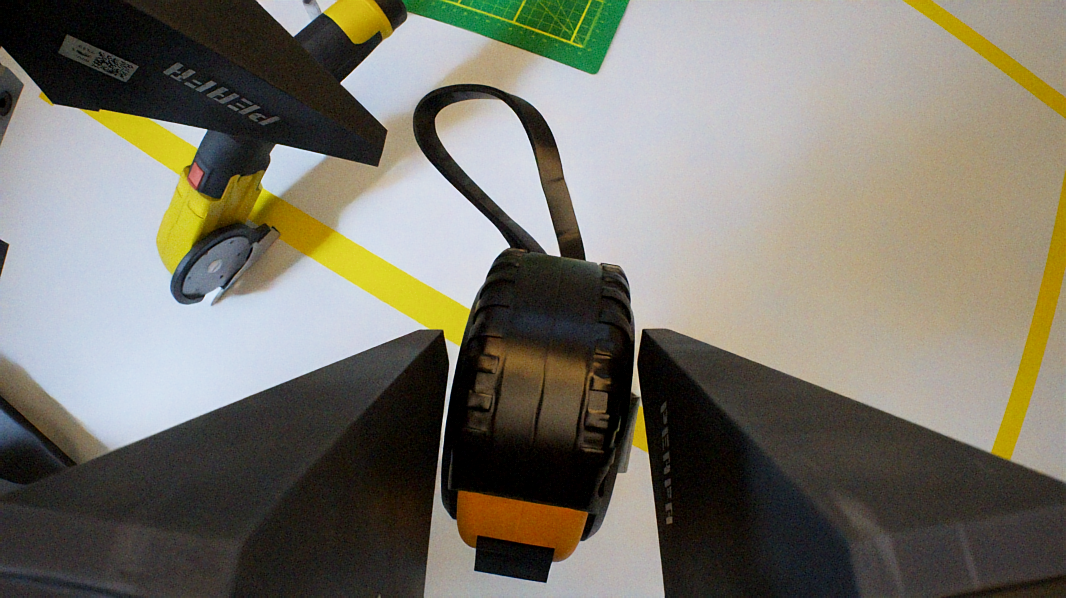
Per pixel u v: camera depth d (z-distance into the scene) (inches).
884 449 2.04
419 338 4.49
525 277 4.79
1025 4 20.51
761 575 2.04
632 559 16.84
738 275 18.12
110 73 4.06
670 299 17.93
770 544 1.98
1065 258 18.84
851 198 18.66
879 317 18.14
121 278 17.32
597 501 4.37
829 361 17.88
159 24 3.43
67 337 16.95
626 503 17.06
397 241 17.85
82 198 17.62
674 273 18.05
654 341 4.36
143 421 16.73
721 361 3.64
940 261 18.52
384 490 2.95
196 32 3.65
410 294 17.64
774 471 1.99
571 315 4.54
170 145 17.99
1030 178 19.24
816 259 18.31
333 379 3.23
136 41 3.63
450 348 17.48
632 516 17.02
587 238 18.08
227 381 17.05
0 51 18.30
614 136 18.57
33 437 14.73
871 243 18.48
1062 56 20.23
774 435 2.28
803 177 18.67
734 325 17.91
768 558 1.99
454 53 18.77
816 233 18.43
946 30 19.96
